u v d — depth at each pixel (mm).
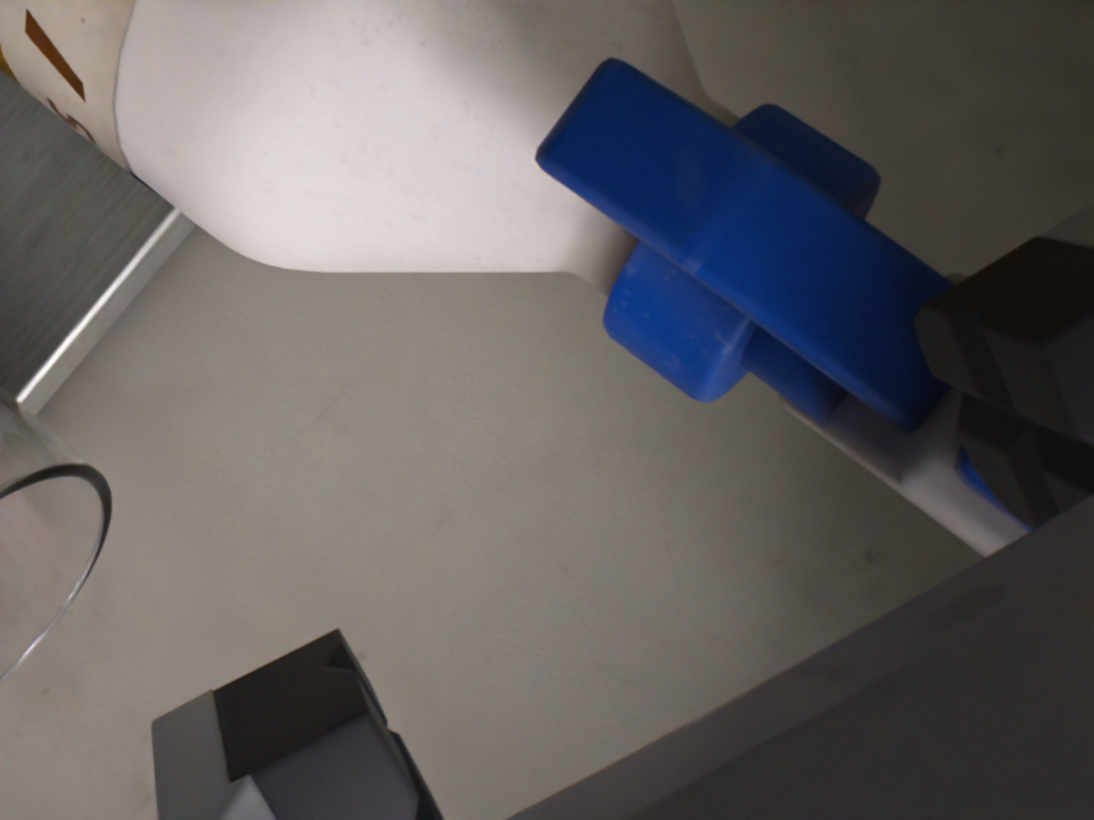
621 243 188
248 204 203
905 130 282
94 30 205
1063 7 276
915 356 145
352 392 309
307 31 185
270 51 188
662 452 283
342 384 310
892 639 56
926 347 105
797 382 181
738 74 297
